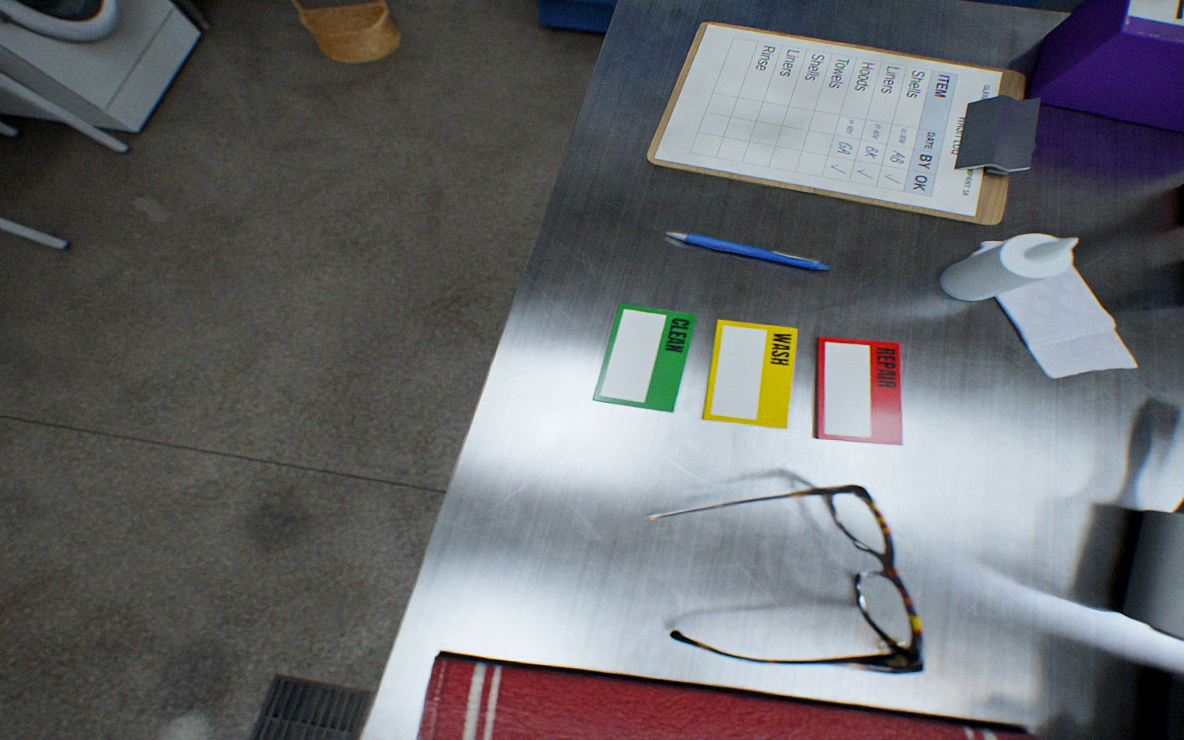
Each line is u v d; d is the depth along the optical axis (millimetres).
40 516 1148
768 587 292
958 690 277
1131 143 377
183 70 1503
